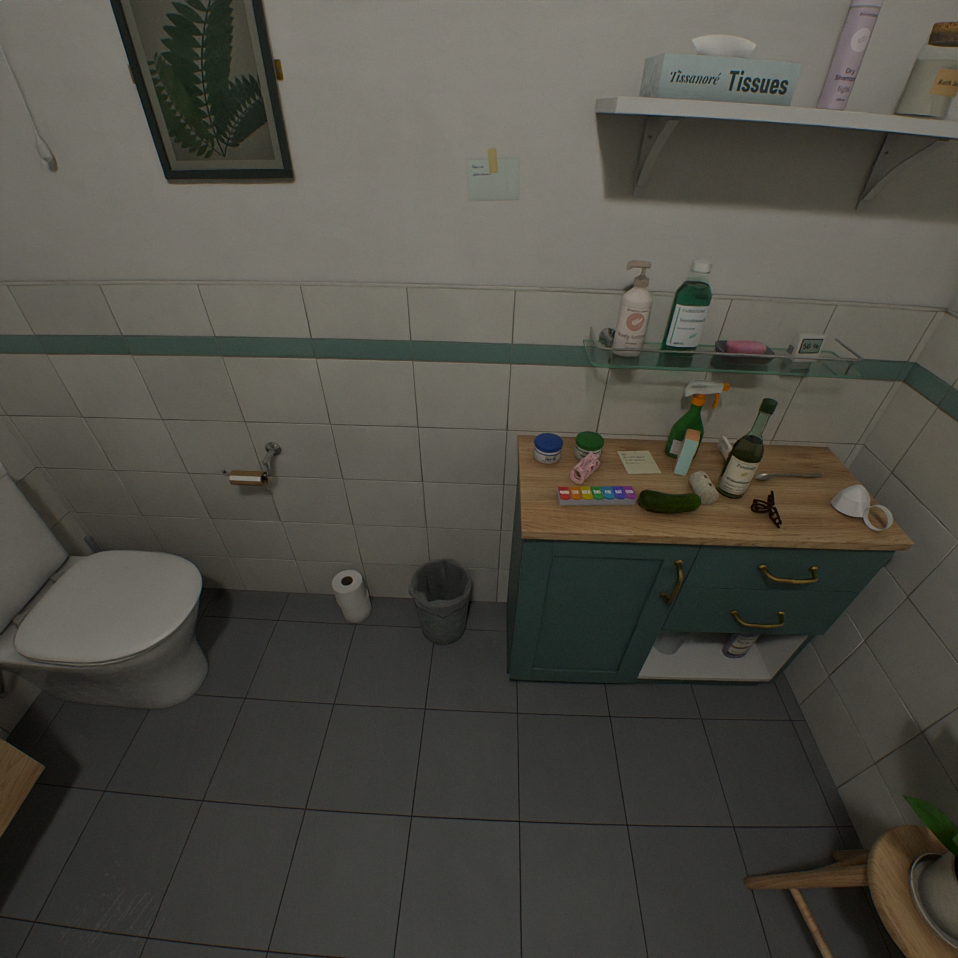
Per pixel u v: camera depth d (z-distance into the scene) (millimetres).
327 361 1192
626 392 1217
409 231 997
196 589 1298
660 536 1019
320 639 1683
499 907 1113
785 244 981
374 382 1226
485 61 809
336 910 1100
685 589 1160
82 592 1268
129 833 1203
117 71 825
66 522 1584
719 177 909
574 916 1101
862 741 1236
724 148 877
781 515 1074
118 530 1644
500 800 1298
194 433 1353
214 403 1284
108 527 1636
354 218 984
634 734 1444
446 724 1460
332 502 1512
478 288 1060
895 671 1146
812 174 895
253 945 1042
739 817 1266
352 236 1007
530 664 1420
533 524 1038
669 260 1014
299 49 804
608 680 1469
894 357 1122
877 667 1204
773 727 1459
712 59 677
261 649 1646
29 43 795
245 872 1151
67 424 1347
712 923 1088
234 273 1065
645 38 779
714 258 1007
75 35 790
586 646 1358
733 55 718
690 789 1322
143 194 961
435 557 1667
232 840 1204
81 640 1155
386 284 1061
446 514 1527
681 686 1567
